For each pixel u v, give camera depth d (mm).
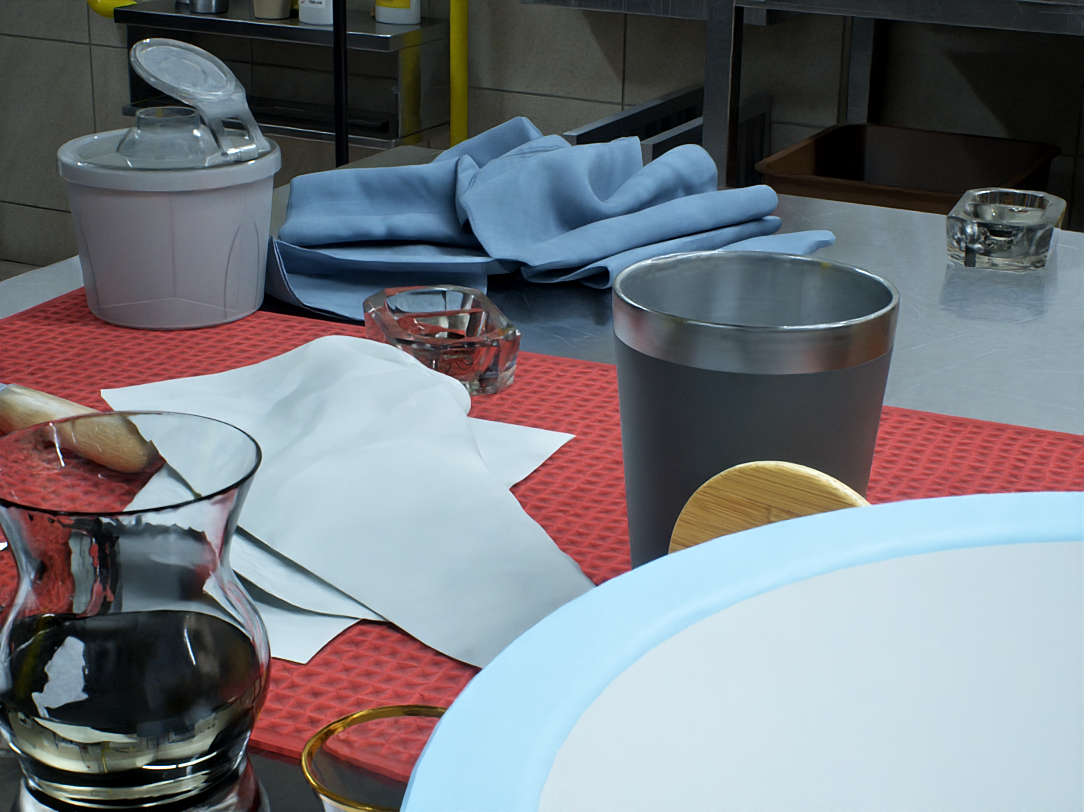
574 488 743
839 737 355
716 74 2742
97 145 961
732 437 553
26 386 844
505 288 1007
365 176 1092
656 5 3271
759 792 346
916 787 366
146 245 900
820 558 346
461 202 1036
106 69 4113
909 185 3151
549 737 284
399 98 3563
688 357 549
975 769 369
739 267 617
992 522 361
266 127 3688
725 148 2768
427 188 1091
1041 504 370
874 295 592
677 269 612
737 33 2729
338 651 612
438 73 3669
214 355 888
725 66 2732
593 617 321
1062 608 363
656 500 576
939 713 364
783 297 617
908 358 908
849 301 603
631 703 312
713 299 619
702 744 332
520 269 1009
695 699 329
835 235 1120
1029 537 359
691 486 565
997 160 3076
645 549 588
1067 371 893
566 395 844
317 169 3936
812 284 612
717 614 330
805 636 346
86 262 928
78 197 908
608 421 814
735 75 2748
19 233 4358
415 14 3617
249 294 938
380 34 3507
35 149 4267
